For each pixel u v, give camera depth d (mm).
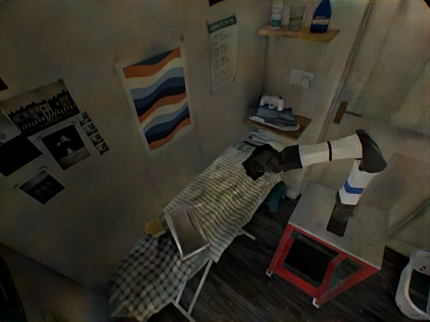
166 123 886
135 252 889
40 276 609
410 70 992
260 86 1453
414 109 1072
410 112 1091
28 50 451
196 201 1052
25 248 630
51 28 466
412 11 860
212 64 945
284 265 1345
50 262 721
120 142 747
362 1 887
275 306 1411
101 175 742
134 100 712
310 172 1790
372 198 1555
